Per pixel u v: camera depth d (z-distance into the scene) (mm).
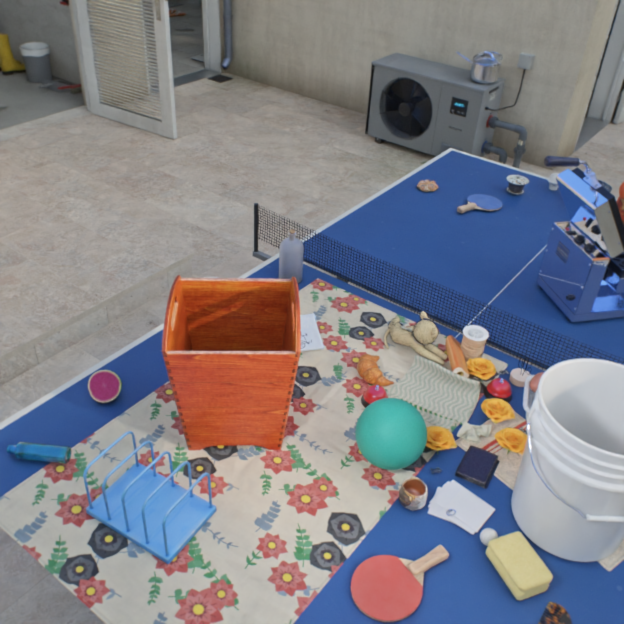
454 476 1745
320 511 1637
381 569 1502
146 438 1801
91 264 3590
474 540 1592
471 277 2517
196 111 5902
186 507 1606
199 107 5985
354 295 2386
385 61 5216
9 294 3338
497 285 2481
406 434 1646
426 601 1461
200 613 1415
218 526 1589
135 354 2076
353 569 1515
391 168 5123
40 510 1602
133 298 3498
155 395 1934
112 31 5610
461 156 3432
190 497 1630
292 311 1714
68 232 3846
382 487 1704
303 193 4717
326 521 1614
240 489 1679
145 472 1685
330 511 1638
